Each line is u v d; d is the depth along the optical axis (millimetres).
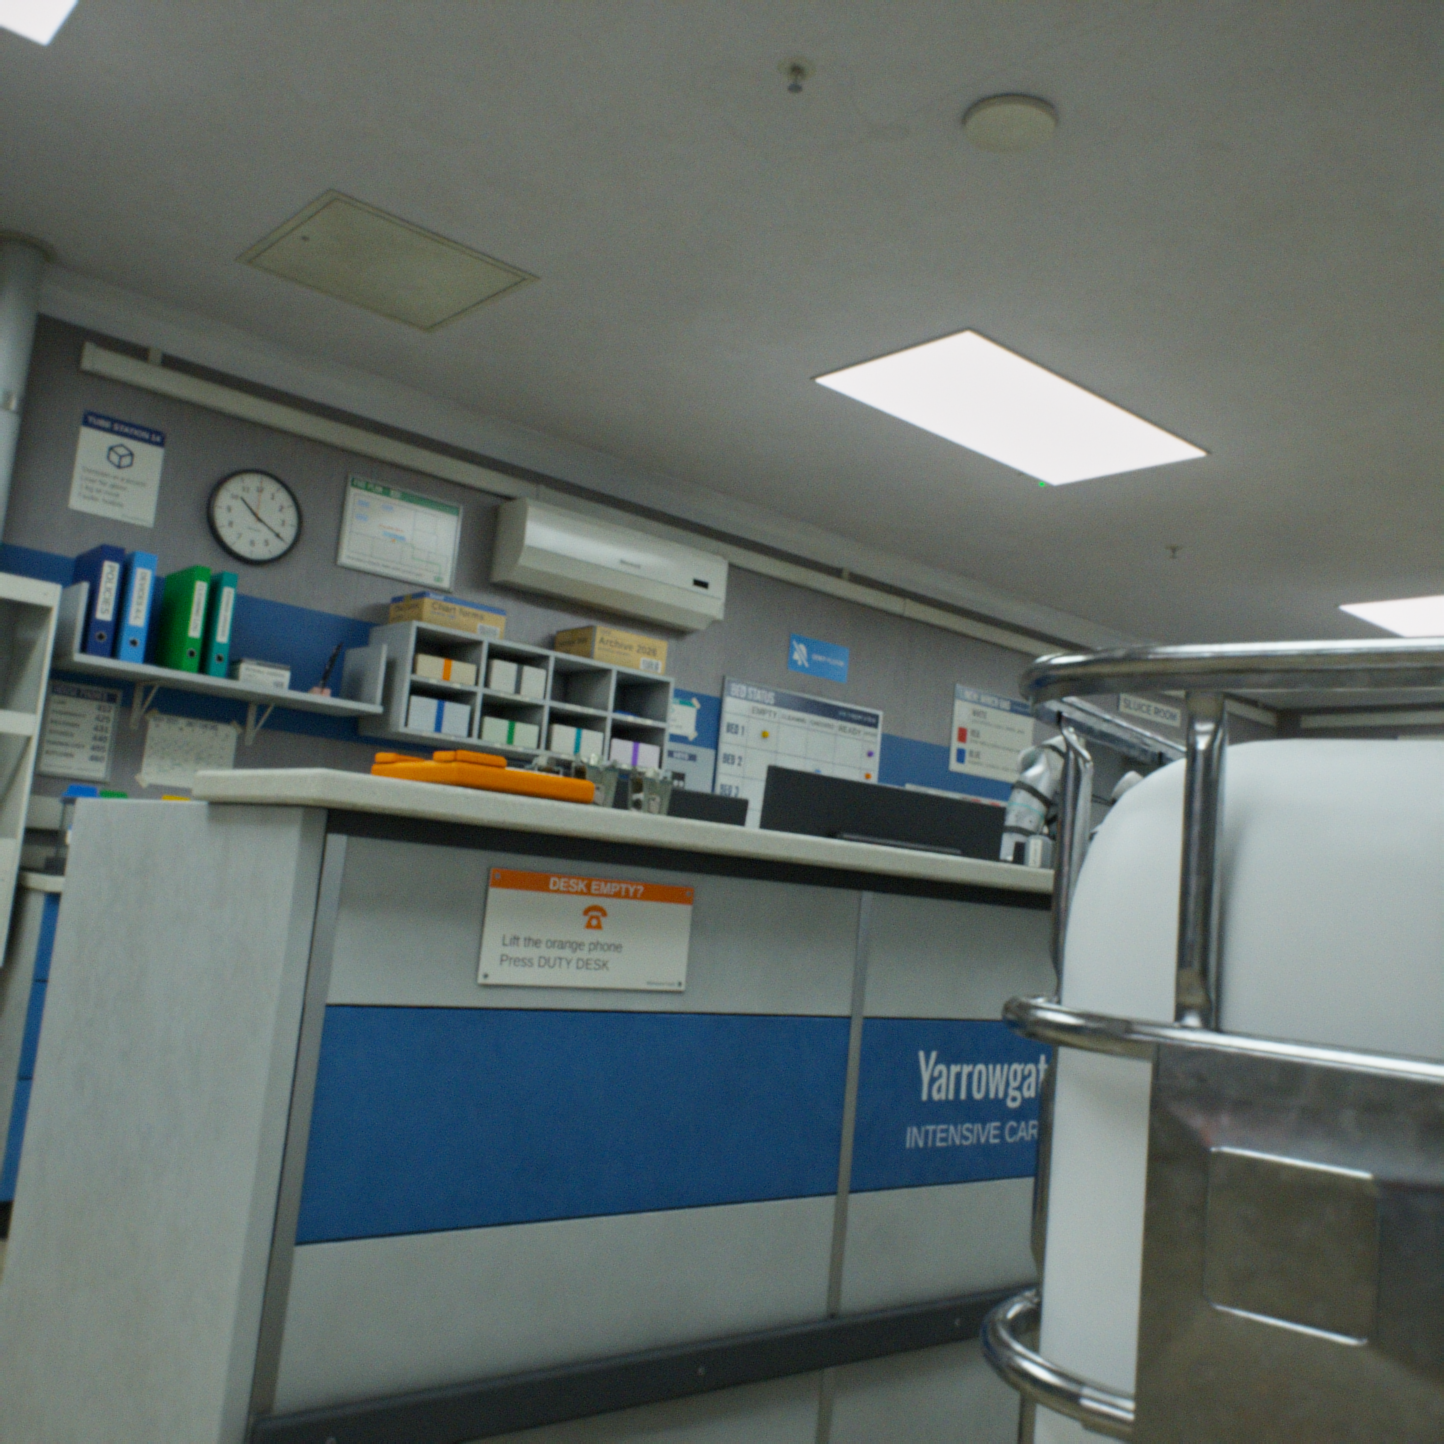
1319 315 3509
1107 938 883
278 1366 1400
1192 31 2463
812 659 6004
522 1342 1584
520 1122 1590
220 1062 1491
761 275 3577
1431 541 5296
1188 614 6850
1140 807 907
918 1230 2020
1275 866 819
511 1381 1550
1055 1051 998
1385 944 772
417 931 1513
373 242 3593
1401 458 4452
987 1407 2107
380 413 4703
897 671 6362
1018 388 4148
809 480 5266
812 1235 1882
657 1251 1712
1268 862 822
